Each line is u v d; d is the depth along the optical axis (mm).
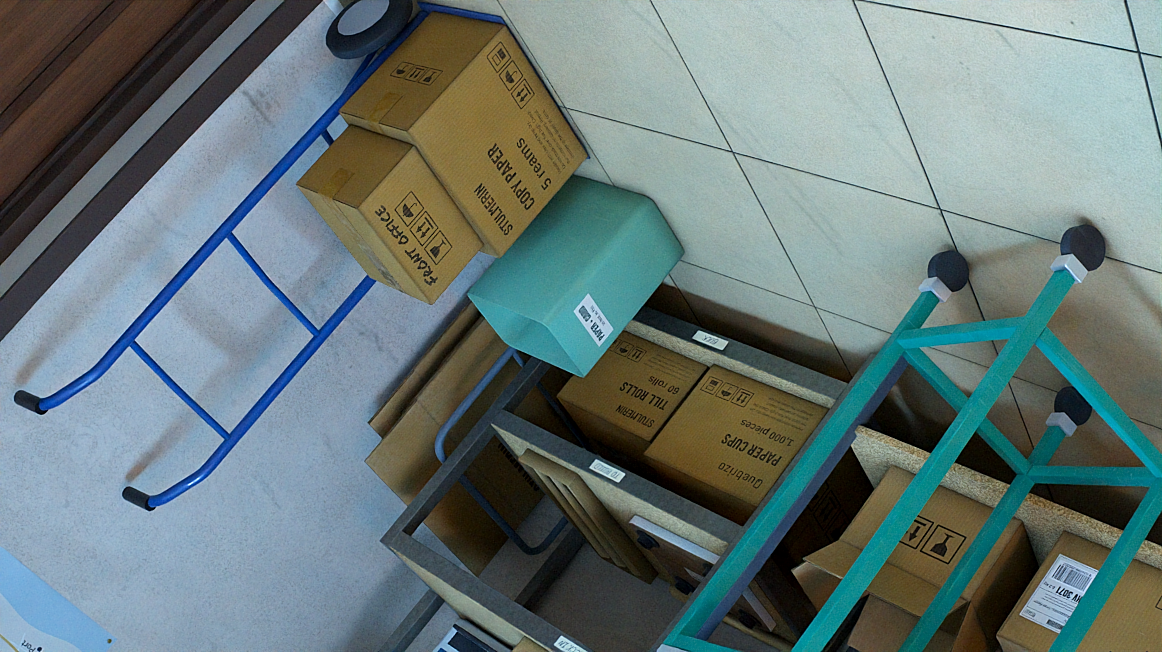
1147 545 2412
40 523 2991
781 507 2308
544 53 2890
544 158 3048
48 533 3010
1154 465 2157
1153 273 2137
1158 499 2153
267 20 3022
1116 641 2381
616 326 3138
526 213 3056
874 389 2385
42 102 2943
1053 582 2507
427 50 2946
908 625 2877
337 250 3326
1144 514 2142
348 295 3382
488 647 3289
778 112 2494
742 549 2278
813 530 3113
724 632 3384
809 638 1920
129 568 3173
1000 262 2407
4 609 2979
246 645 3456
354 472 3539
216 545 3319
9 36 2848
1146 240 2084
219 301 3150
